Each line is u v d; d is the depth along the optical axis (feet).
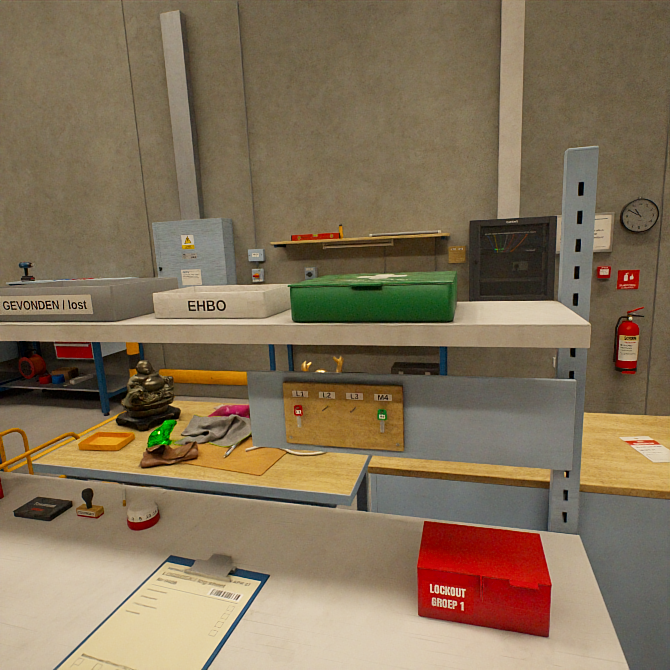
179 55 13.834
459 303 3.092
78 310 3.052
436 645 2.354
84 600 2.777
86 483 4.212
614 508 3.284
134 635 2.490
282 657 2.327
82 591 2.853
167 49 13.896
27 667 2.339
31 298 3.136
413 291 2.401
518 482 3.430
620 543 3.320
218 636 2.458
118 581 2.926
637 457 3.654
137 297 3.181
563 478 3.128
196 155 14.481
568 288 2.894
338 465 4.327
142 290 3.230
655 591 3.320
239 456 4.591
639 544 3.287
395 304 2.439
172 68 13.970
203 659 2.324
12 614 2.694
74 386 15.731
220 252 14.299
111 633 2.511
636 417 4.438
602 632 2.385
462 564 2.479
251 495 4.279
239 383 15.586
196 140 14.476
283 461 4.461
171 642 2.434
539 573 2.386
